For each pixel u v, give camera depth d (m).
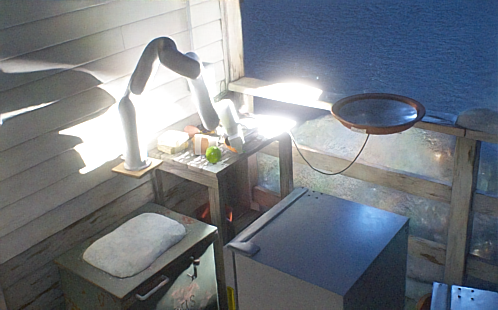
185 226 2.545
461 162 2.515
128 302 2.157
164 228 2.471
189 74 2.406
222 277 2.793
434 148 3.055
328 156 2.998
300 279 1.694
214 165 2.614
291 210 2.049
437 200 2.679
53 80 2.340
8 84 2.178
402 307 2.069
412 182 2.732
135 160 2.580
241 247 1.844
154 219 2.558
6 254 2.309
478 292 1.584
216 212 2.660
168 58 2.357
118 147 2.678
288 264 1.761
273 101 4.744
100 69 2.515
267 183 3.576
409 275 3.016
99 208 2.666
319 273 1.710
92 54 2.462
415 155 3.074
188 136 2.815
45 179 2.392
